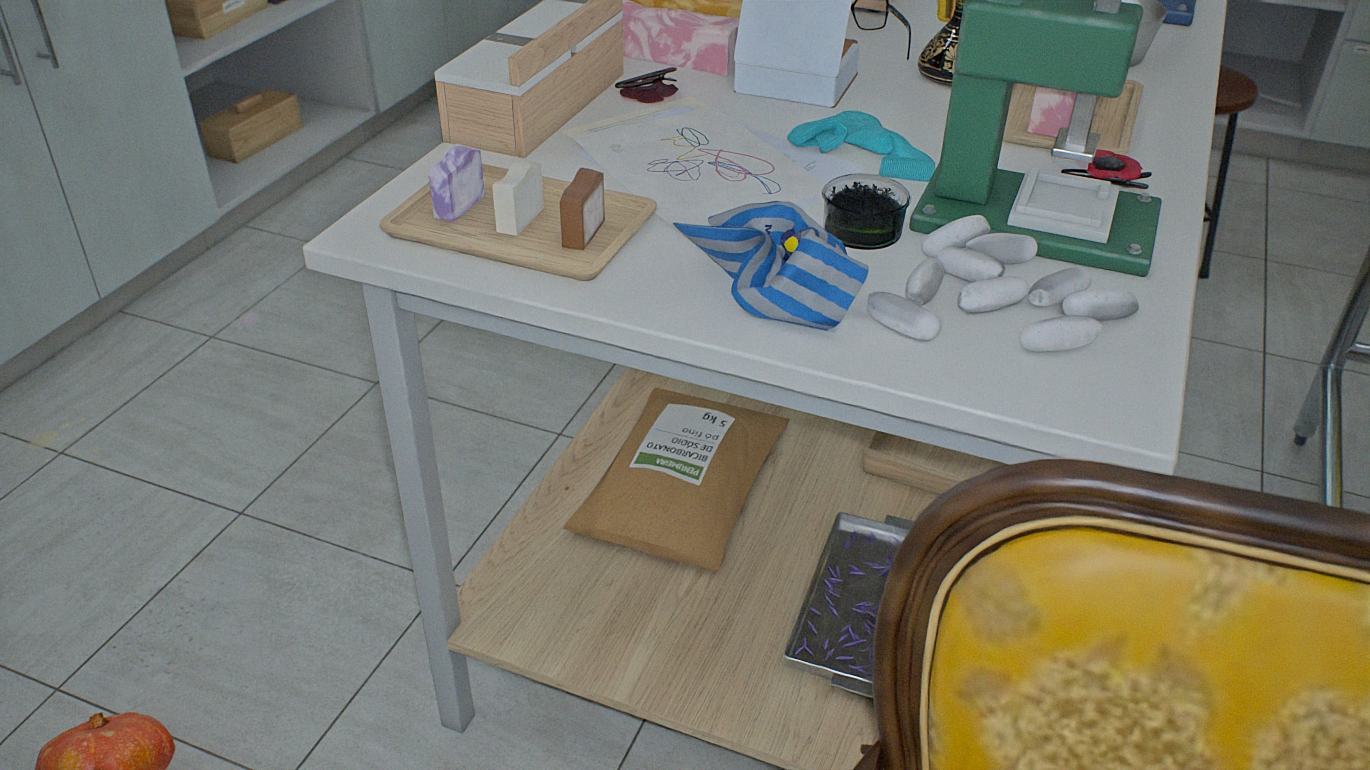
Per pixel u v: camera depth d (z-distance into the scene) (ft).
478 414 8.075
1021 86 5.394
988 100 4.112
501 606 5.703
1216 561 2.762
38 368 8.466
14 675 6.241
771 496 6.356
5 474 7.536
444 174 4.213
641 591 5.789
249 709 6.076
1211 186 10.911
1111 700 2.909
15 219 7.742
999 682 3.017
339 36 10.849
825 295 3.831
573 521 6.093
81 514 7.242
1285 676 2.731
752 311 3.820
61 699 6.117
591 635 5.560
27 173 7.743
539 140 4.876
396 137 11.629
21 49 7.482
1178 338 3.782
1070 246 4.119
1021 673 2.978
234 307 9.132
